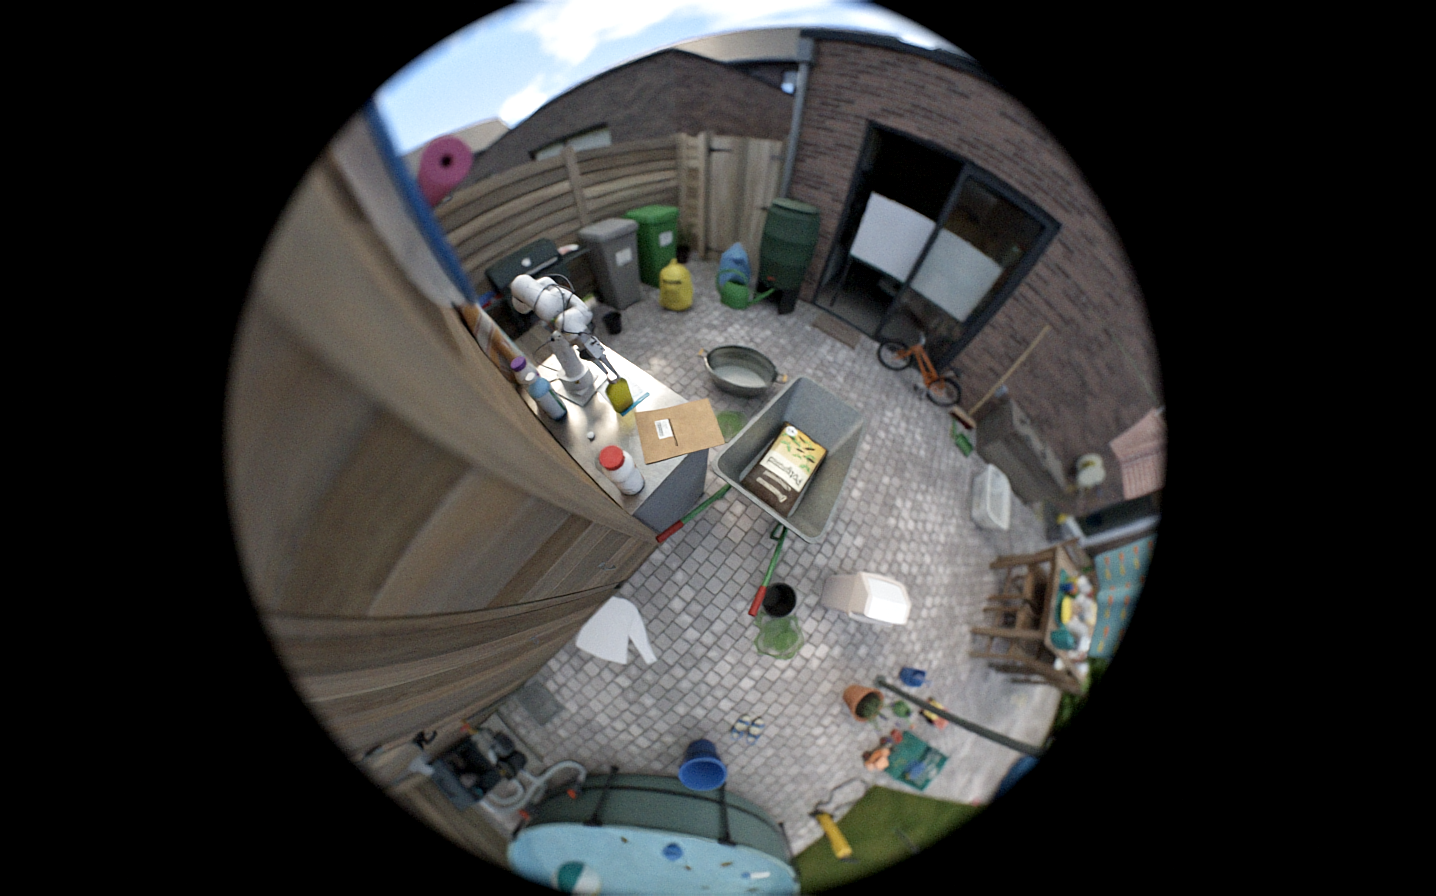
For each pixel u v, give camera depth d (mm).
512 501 289
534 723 898
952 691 827
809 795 614
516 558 360
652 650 1240
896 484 1707
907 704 808
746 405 2046
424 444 151
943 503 1601
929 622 1169
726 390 2060
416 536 174
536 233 1692
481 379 291
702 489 1645
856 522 1590
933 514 1566
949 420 2003
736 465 1354
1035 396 1226
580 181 1583
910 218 1373
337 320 50
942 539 1460
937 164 1908
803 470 1334
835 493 1124
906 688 951
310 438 56
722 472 1180
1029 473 1304
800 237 1774
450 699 343
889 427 1955
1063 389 913
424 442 150
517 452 243
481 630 355
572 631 1117
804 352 2352
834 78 630
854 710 841
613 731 943
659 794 606
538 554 417
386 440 116
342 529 90
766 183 1874
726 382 1911
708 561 1511
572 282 2411
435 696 273
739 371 2186
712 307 2674
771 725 966
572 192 1643
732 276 2682
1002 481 1435
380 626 132
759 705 1047
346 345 61
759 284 2710
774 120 2297
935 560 1390
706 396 2093
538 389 797
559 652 1190
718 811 512
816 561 1483
